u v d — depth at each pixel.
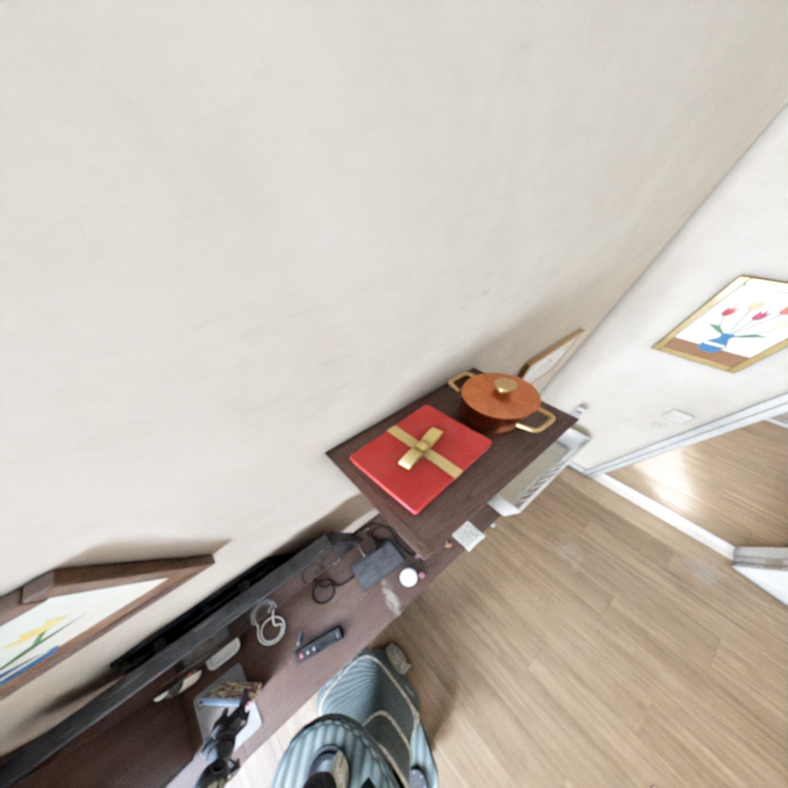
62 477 0.205
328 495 0.636
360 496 0.839
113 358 0.169
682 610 1.497
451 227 0.262
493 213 0.284
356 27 0.131
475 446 0.383
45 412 0.168
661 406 1.309
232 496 0.375
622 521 1.852
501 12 0.162
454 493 0.391
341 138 0.159
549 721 1.234
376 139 0.170
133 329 0.164
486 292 0.396
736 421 1.114
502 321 0.514
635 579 1.610
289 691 0.902
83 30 0.093
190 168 0.131
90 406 0.181
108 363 0.169
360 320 0.278
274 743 1.223
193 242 0.152
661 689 1.290
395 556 1.148
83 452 0.201
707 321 0.958
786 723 1.201
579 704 1.267
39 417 0.168
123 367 0.176
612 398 1.474
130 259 0.141
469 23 0.156
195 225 0.147
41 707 0.505
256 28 0.114
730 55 0.339
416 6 0.138
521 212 0.311
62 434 0.183
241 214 0.156
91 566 0.296
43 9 0.087
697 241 0.856
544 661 1.376
